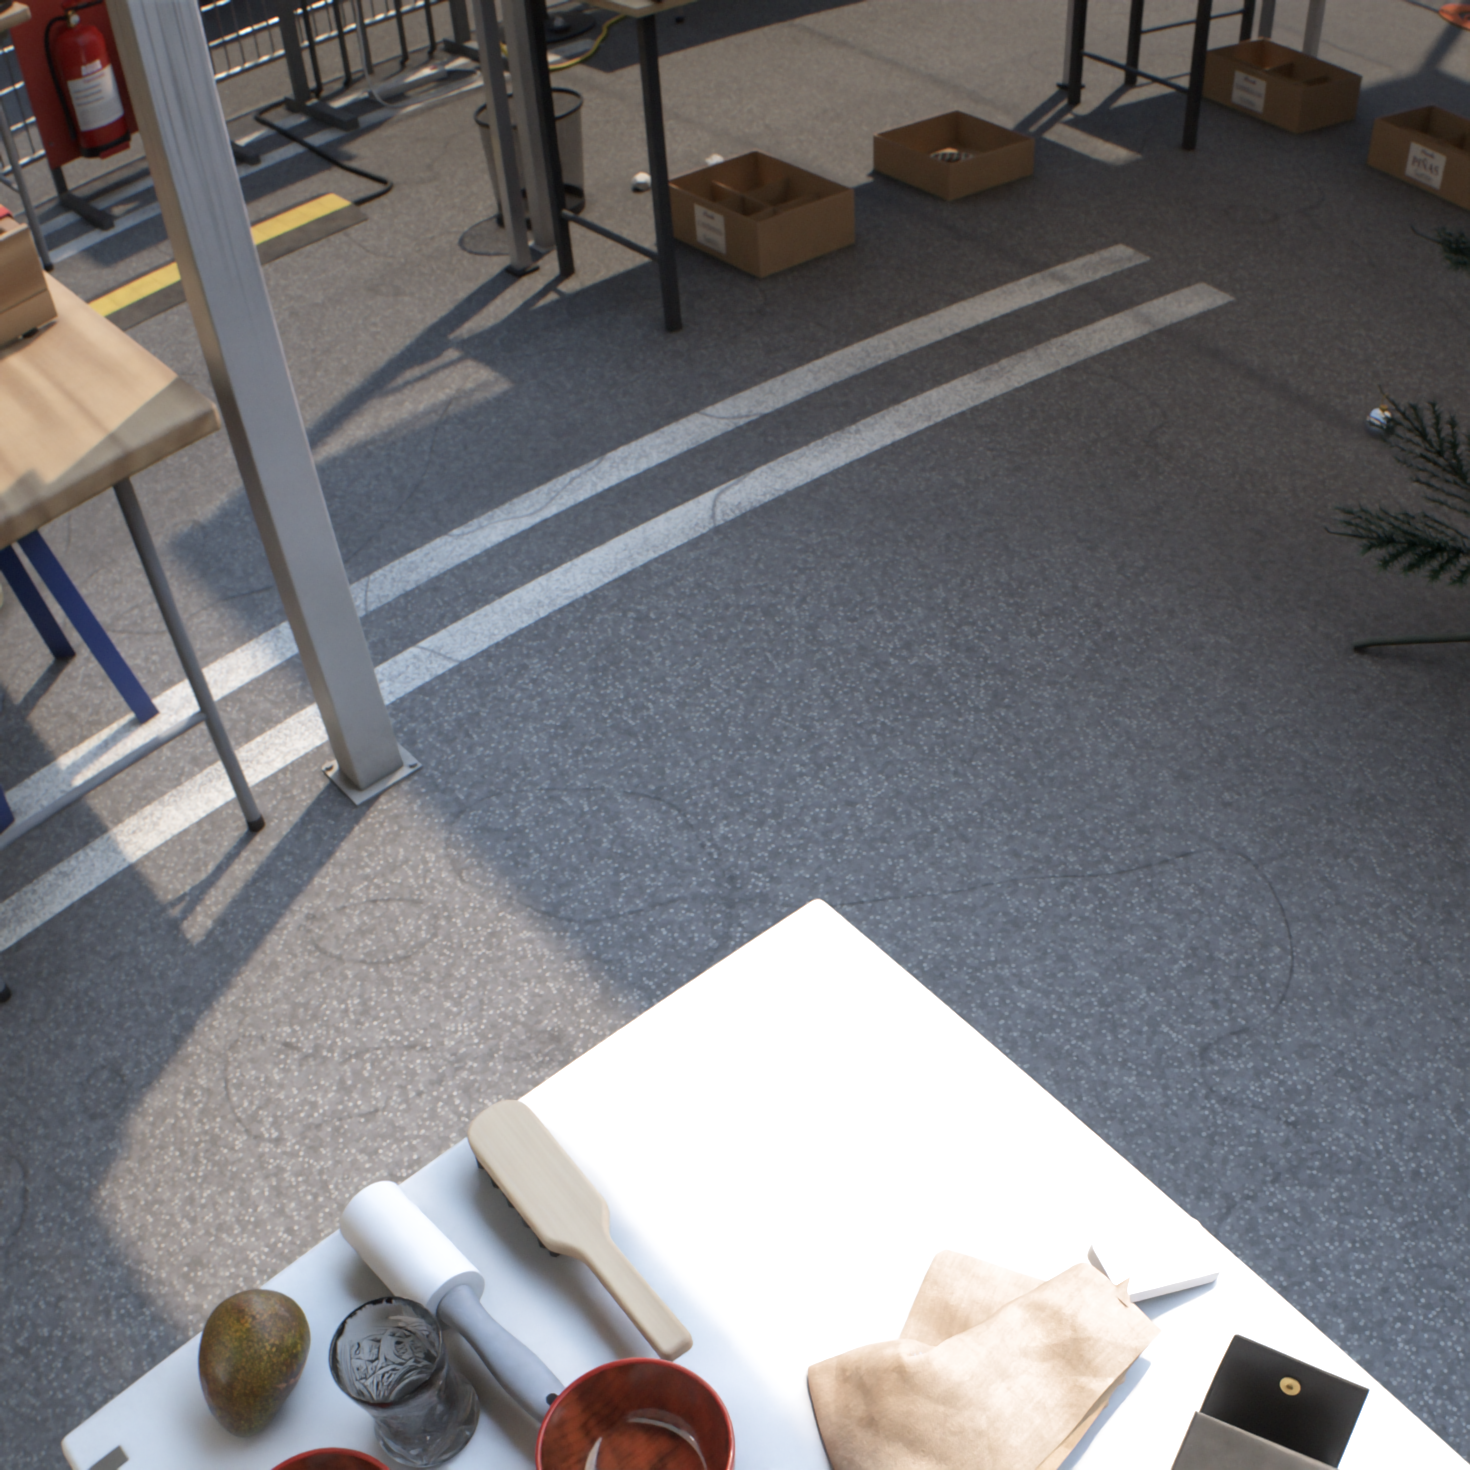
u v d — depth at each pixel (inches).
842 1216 43.95
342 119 144.71
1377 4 176.10
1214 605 102.67
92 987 84.16
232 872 88.55
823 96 147.97
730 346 118.38
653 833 90.47
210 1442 39.88
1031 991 85.60
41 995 83.84
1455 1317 76.97
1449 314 126.83
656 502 106.87
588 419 112.59
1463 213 139.11
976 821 91.64
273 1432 40.12
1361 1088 83.39
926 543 104.91
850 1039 46.87
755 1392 41.31
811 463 109.58
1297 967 87.22
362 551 104.08
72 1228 76.43
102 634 88.96
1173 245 130.45
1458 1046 85.07
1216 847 91.40
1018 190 135.51
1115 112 147.58
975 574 103.29
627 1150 44.74
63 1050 81.95
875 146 134.90
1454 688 99.78
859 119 144.42
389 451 110.66
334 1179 78.41
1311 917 89.08
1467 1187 80.66
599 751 93.78
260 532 76.64
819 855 89.93
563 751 93.74
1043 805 92.49
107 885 88.02
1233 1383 39.27
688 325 120.21
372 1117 80.31
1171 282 126.46
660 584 102.03
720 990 47.61
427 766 93.00
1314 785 94.39
